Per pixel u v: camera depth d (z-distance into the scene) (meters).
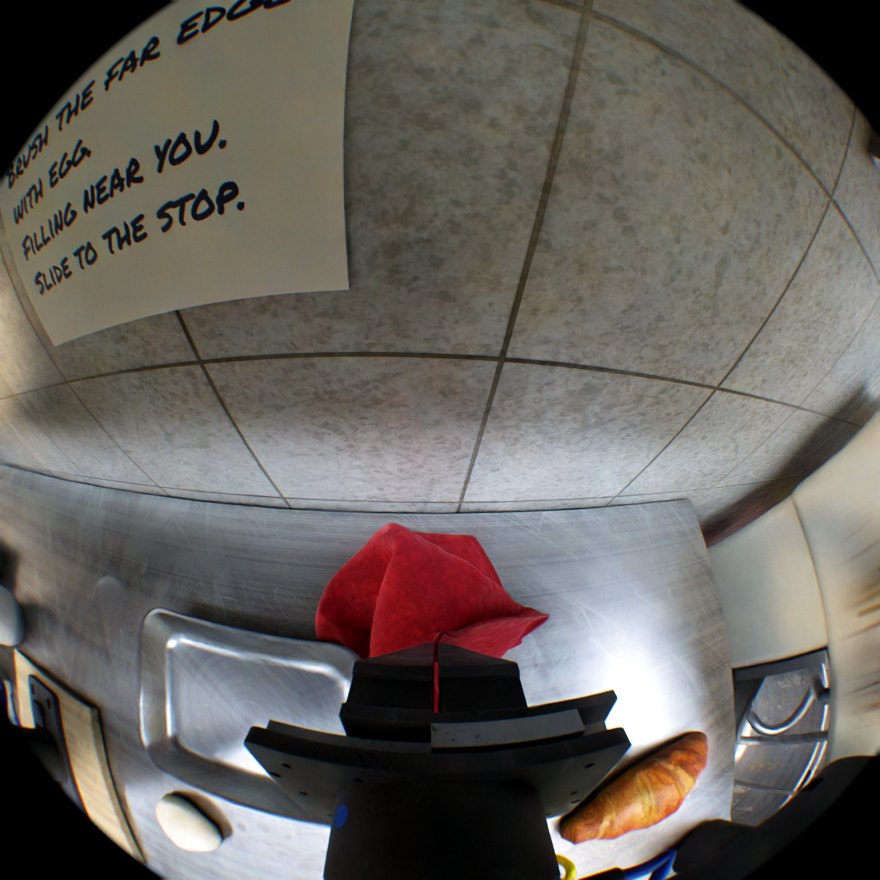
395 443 0.197
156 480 0.222
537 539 0.270
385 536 0.226
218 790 0.086
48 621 0.106
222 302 0.105
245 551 0.229
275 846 0.074
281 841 0.080
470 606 0.197
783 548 0.251
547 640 0.219
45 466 0.188
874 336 0.099
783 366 0.146
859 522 0.139
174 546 0.215
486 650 0.190
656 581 0.252
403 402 0.167
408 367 0.148
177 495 0.247
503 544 0.265
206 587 0.203
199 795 0.084
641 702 0.184
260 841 0.073
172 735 0.112
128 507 0.222
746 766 0.251
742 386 0.164
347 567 0.224
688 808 0.101
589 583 0.249
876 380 0.143
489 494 0.262
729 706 0.168
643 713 0.178
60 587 0.138
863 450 0.142
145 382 0.130
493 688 0.079
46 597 0.120
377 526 0.262
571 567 0.257
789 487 0.386
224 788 0.091
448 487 0.247
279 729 0.055
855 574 0.129
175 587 0.194
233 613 0.197
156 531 0.217
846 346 0.118
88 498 0.210
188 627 0.166
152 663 0.136
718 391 0.169
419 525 0.267
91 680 0.102
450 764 0.050
